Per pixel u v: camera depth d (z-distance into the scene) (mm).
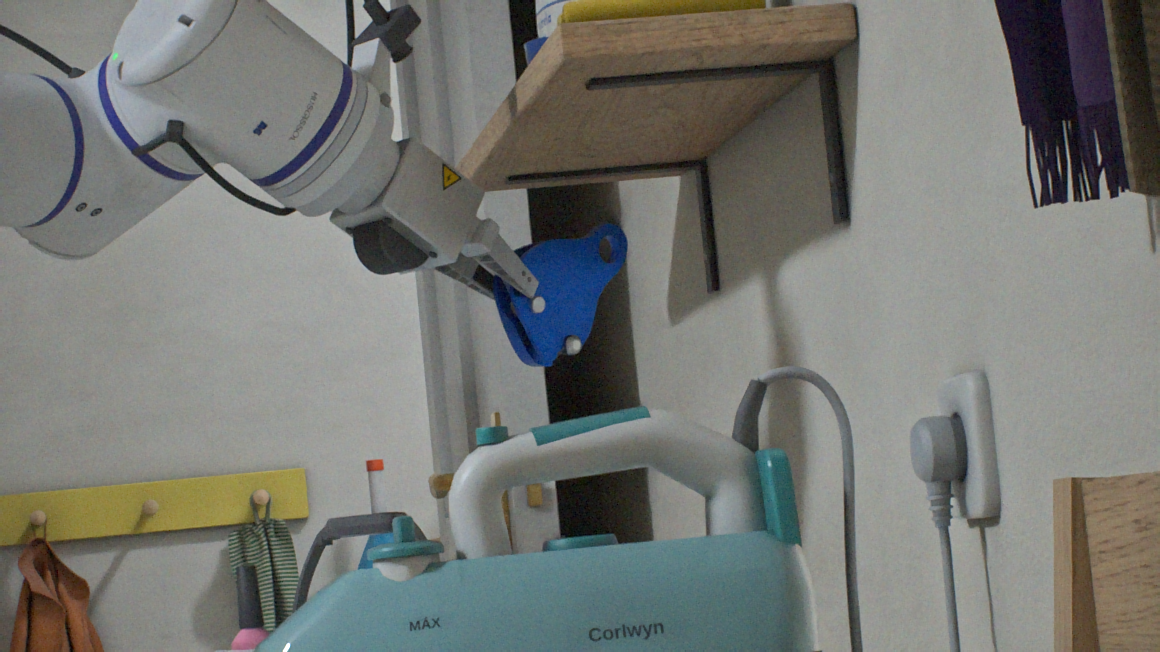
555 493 2913
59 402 5754
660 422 1589
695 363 2713
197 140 2081
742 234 2461
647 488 3025
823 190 2169
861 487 2134
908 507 2009
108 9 5821
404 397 5834
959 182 1821
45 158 2044
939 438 1813
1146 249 1502
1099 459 1604
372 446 5820
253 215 5825
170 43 2032
